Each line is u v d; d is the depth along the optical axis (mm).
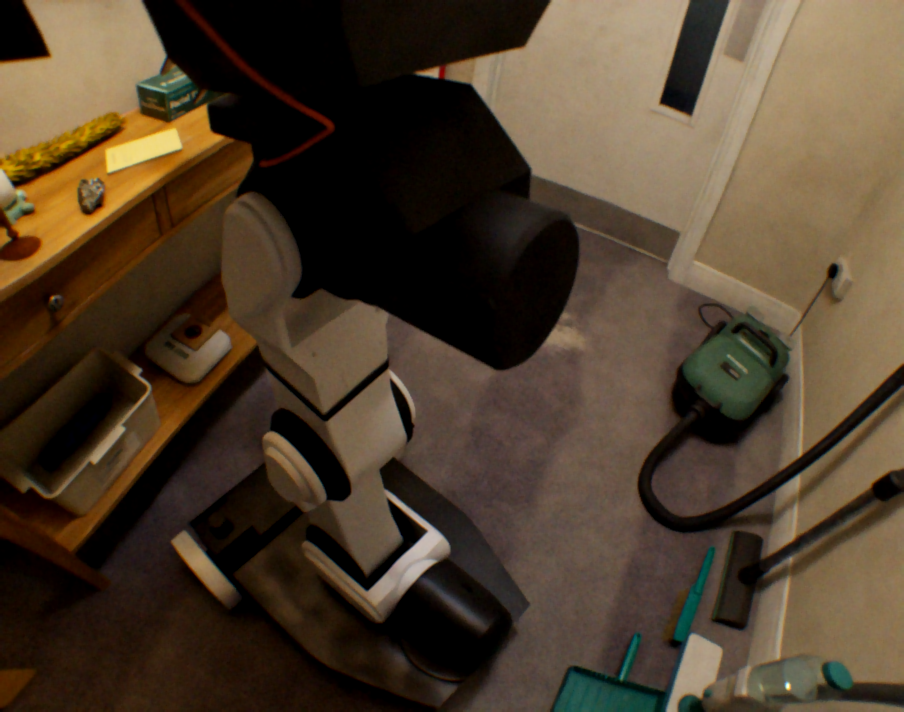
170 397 1188
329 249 381
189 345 1257
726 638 1132
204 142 868
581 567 1255
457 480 1386
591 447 1506
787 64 1362
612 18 1593
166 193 840
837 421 1257
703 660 1072
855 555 910
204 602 1049
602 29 1637
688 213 1964
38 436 974
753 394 1439
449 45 280
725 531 1355
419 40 258
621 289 2000
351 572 878
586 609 1179
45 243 640
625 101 1788
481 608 829
